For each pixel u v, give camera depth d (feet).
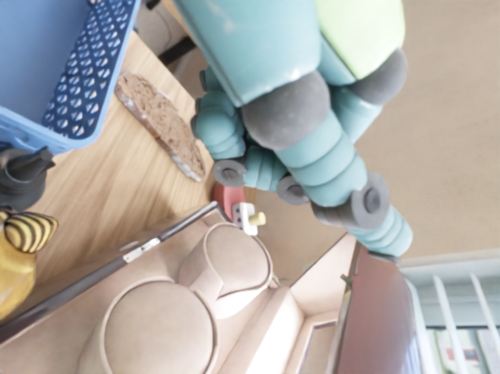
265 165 0.332
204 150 1.598
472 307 1.332
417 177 1.551
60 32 0.996
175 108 1.394
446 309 1.217
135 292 0.613
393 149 1.742
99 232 0.969
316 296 1.065
